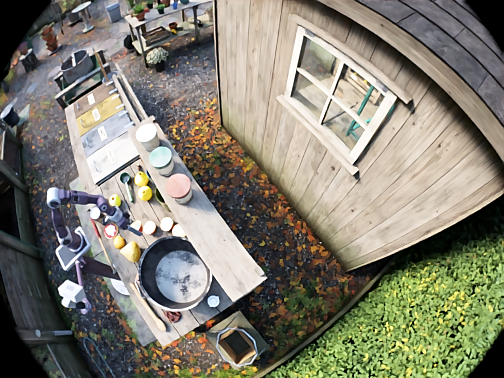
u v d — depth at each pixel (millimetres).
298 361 1714
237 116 2316
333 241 2079
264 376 1728
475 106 469
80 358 1519
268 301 2041
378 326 1359
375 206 1373
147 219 1401
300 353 1837
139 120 1714
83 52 2206
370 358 1061
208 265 956
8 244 1397
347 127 2918
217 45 1816
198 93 3018
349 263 2033
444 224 952
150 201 1451
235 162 2595
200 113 2867
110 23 4076
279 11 1077
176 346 1798
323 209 1935
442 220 956
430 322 919
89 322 1764
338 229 1899
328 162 1552
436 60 498
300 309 2022
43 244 2021
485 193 677
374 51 819
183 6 2762
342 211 1717
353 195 1509
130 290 1212
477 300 714
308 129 1447
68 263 1108
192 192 1084
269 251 2237
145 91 3014
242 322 1752
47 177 2373
